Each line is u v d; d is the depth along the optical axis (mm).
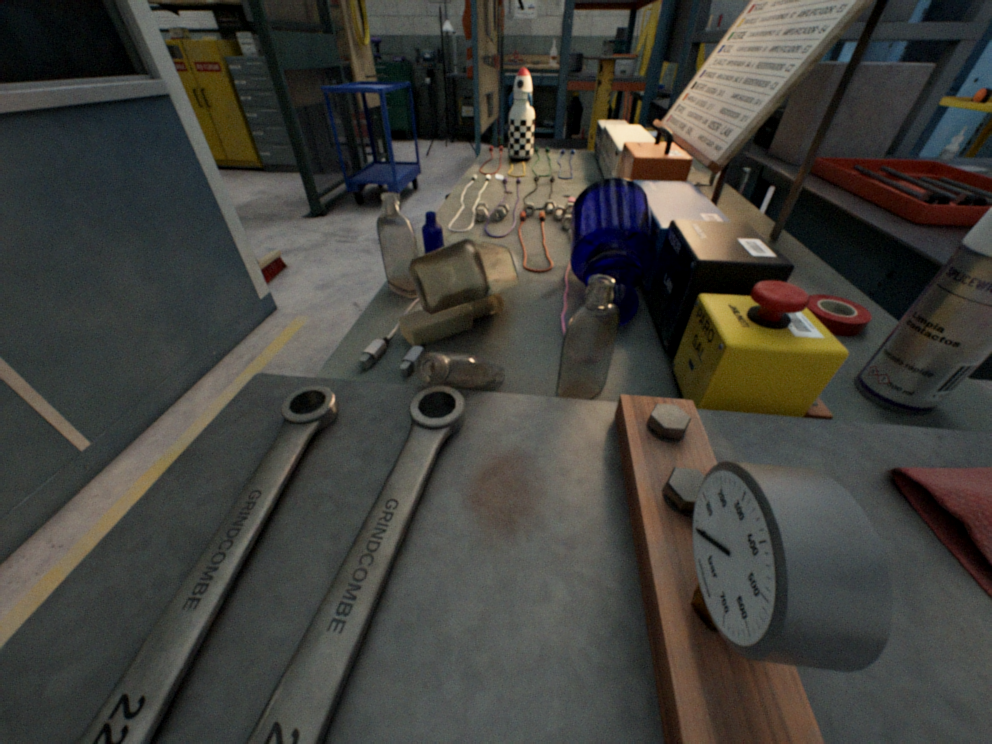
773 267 363
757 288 311
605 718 158
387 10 5199
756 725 140
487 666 171
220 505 230
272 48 2475
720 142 639
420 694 163
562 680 167
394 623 183
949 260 323
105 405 1262
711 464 228
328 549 210
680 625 164
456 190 953
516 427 279
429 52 5248
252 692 164
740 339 302
